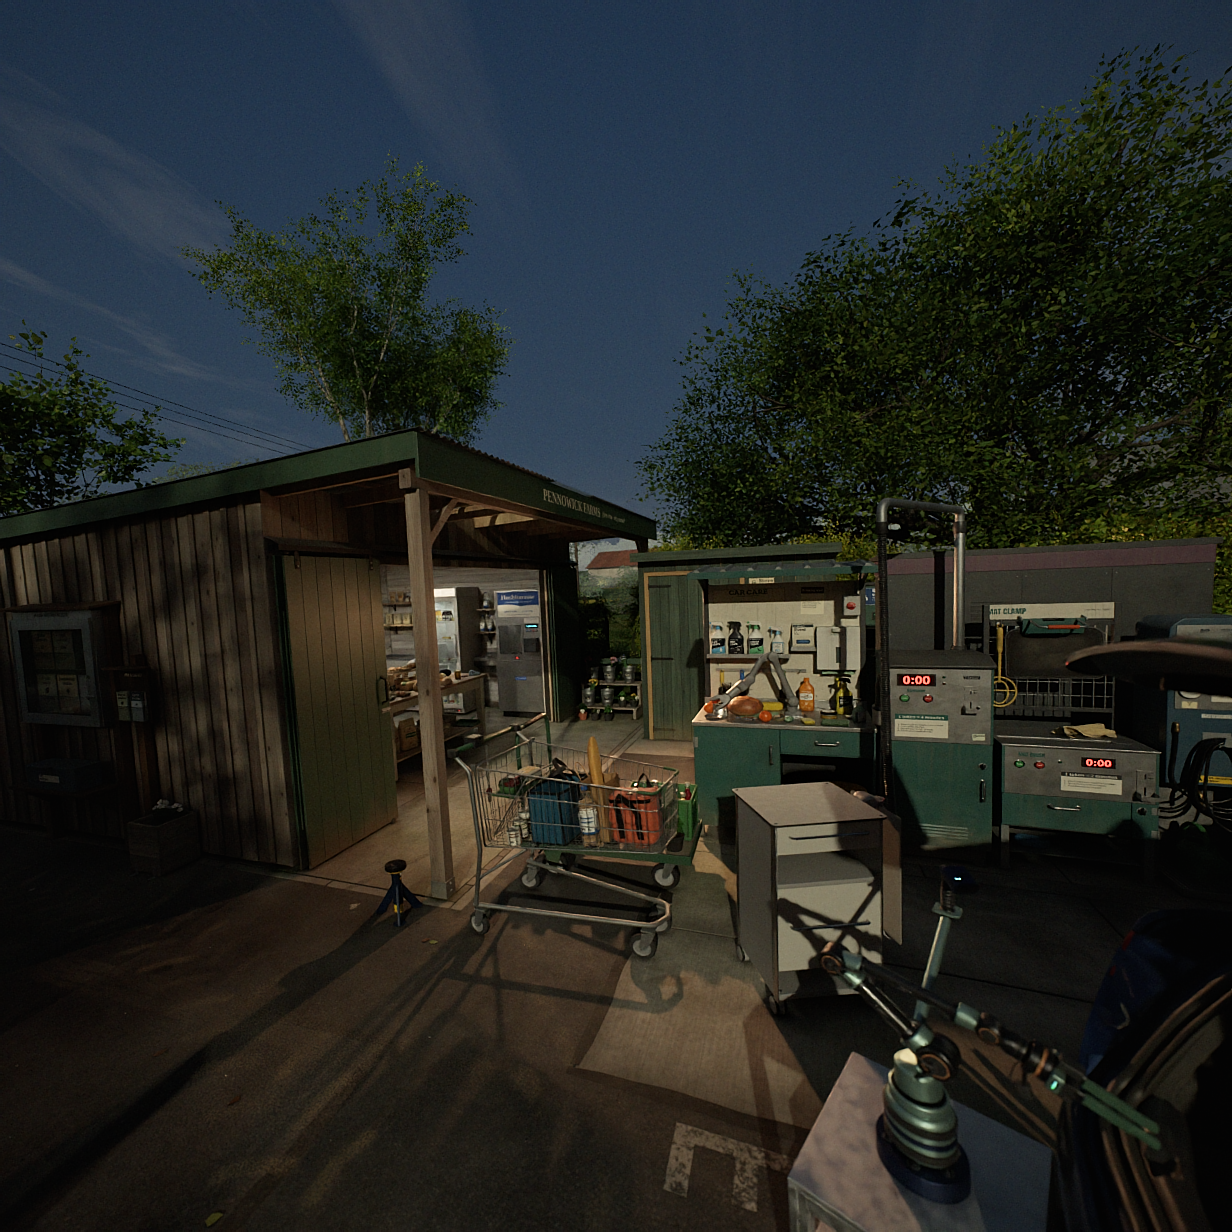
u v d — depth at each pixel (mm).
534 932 3006
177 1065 2244
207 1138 1945
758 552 5981
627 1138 1872
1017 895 3184
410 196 11096
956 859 3589
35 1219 1748
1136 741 3365
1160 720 3228
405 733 5898
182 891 3566
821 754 3759
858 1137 1457
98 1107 2090
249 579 3634
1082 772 3289
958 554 3771
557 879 3553
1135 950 1355
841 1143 1443
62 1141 1977
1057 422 8901
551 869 3342
